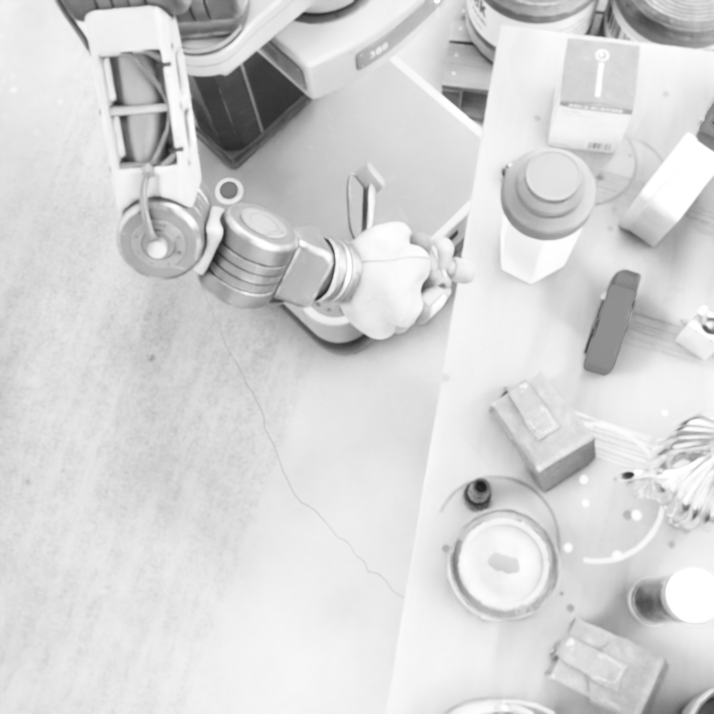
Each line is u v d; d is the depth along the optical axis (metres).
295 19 1.198
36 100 2.155
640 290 1.197
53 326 2.014
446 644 1.102
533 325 1.193
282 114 1.809
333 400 1.940
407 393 1.935
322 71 1.204
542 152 1.022
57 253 2.056
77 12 0.774
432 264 0.966
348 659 1.810
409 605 1.115
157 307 2.012
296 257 0.887
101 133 2.125
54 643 1.847
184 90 0.834
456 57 1.989
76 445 1.945
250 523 1.886
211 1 1.007
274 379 1.958
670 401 1.160
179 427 1.943
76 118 2.138
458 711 1.011
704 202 1.223
